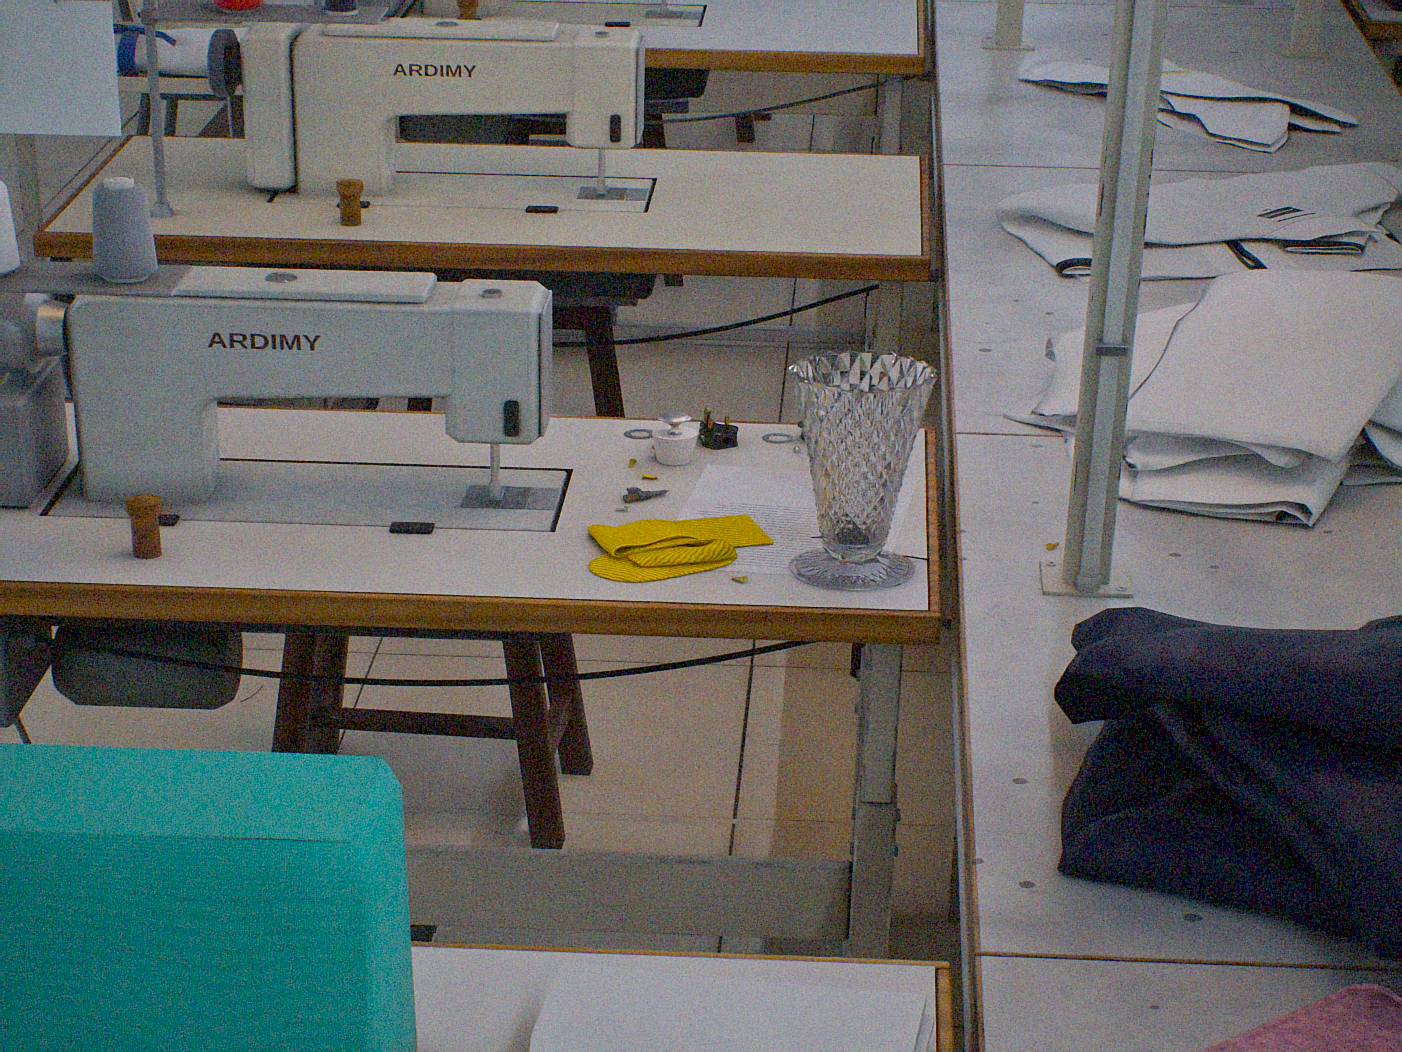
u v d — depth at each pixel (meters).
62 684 3.200
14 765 1.952
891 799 3.064
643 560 2.968
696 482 3.201
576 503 3.140
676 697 4.247
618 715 4.190
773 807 3.936
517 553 3.011
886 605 2.900
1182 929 2.321
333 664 3.963
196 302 3.017
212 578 2.941
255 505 3.123
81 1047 1.906
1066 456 3.289
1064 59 5.072
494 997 2.213
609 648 4.401
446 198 4.222
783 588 2.936
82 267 2.898
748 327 5.659
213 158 4.406
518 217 4.137
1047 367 3.570
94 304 3.019
